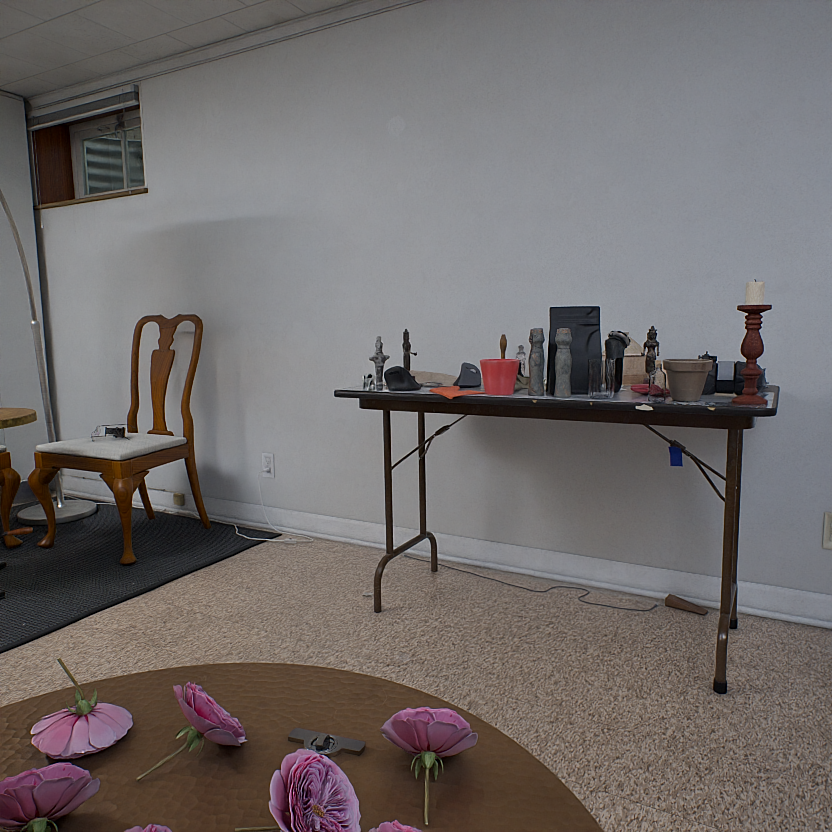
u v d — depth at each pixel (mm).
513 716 1591
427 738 708
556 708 1622
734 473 1680
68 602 2281
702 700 1649
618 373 1812
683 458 2192
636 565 2304
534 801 691
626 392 1848
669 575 2248
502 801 692
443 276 2537
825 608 2031
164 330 3082
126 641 2002
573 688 1710
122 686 925
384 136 2590
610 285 2240
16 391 3589
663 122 2103
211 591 2373
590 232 2252
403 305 2637
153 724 835
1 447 2801
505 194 2381
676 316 2151
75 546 2872
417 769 726
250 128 2904
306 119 2757
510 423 2474
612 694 1680
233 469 3197
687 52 2048
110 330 3514
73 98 3432
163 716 852
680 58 2059
